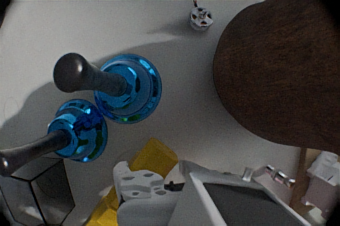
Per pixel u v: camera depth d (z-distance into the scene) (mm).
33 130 190
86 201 201
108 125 194
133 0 182
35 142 105
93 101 191
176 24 187
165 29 187
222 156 202
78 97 190
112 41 186
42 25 178
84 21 182
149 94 172
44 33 180
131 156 198
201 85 194
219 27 189
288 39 56
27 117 188
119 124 194
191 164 133
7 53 177
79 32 183
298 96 61
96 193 200
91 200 201
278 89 72
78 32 183
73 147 149
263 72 79
